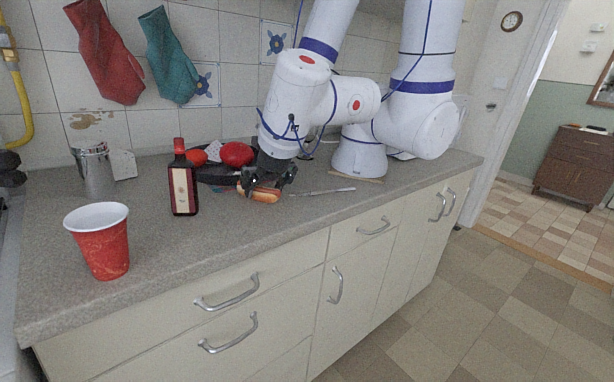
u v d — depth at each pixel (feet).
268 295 2.313
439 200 3.978
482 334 4.916
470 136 7.702
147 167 2.775
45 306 1.297
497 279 6.273
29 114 2.279
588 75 9.905
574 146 9.789
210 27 2.954
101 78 2.425
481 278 6.249
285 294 2.464
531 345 4.813
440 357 4.447
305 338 3.047
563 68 10.355
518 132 11.791
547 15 6.000
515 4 6.412
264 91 3.649
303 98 1.590
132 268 1.560
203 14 2.866
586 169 9.676
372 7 3.733
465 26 6.164
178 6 2.706
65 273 1.482
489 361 4.469
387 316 4.566
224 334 2.154
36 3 2.134
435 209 4.020
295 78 1.513
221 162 3.004
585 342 4.980
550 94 10.776
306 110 1.660
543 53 6.218
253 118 3.702
